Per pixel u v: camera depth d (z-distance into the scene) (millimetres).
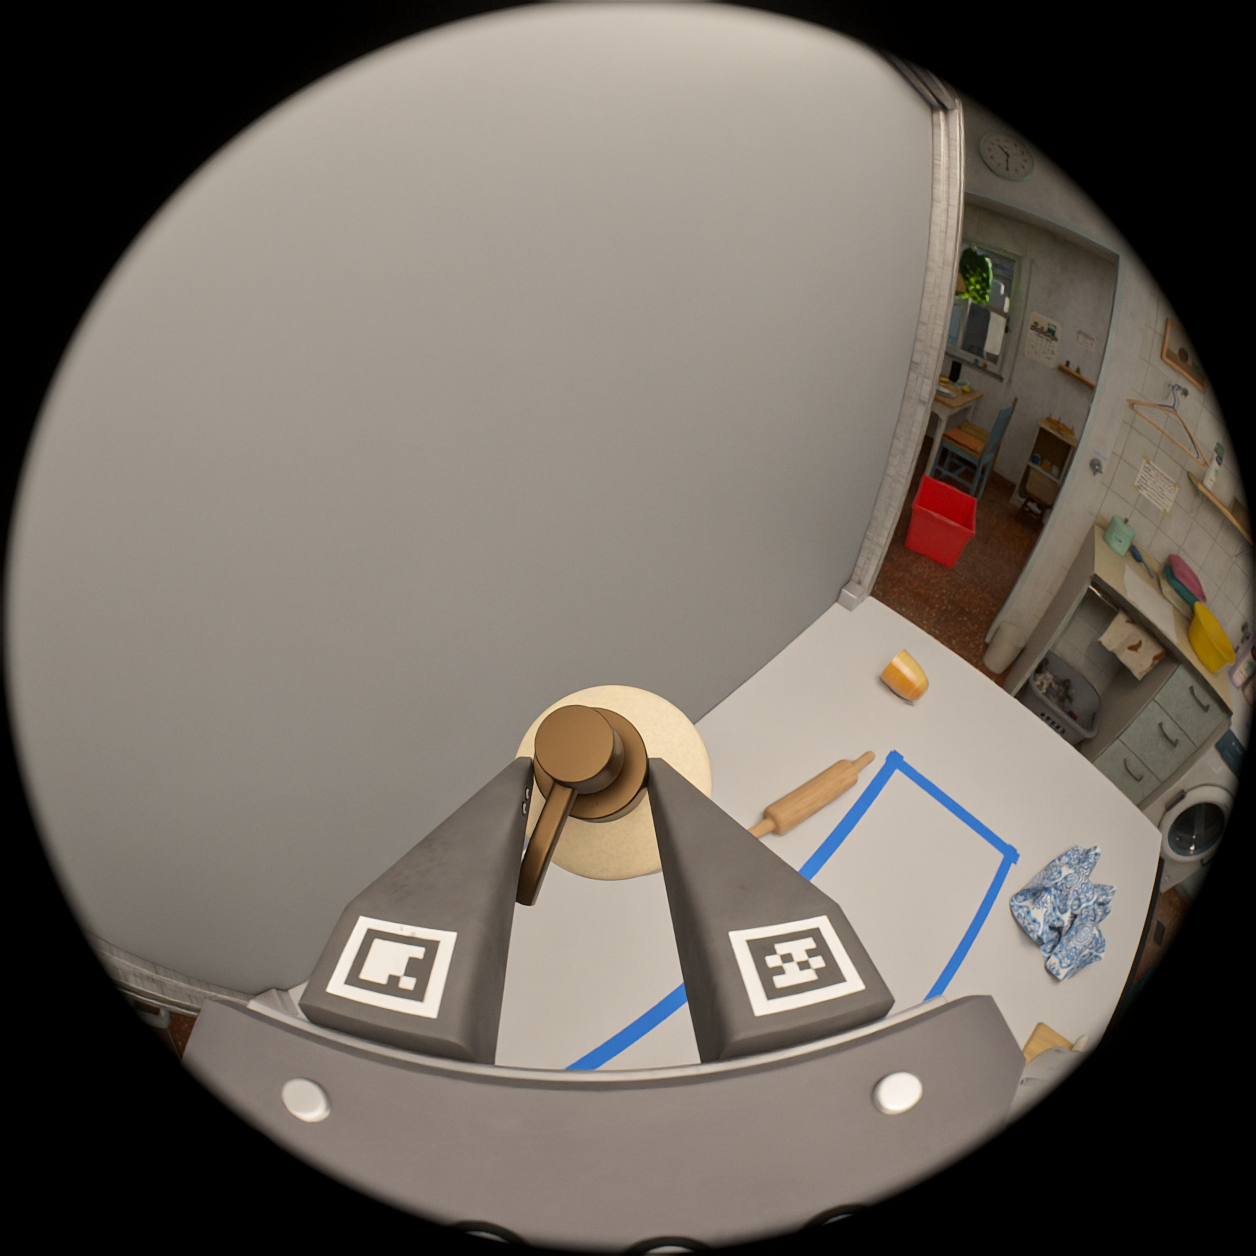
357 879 349
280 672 214
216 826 214
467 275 170
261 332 123
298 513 182
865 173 263
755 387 354
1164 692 833
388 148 101
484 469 243
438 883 67
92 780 126
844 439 517
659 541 385
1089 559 1122
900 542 2548
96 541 102
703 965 56
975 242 2213
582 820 125
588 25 84
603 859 135
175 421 113
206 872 217
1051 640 1256
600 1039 372
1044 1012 280
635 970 434
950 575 2338
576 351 236
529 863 97
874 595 2207
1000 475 3272
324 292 132
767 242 264
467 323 186
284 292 119
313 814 277
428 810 370
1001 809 529
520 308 199
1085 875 365
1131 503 1047
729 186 213
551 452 267
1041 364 2401
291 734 236
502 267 178
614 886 509
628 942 459
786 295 311
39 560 75
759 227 250
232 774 212
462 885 68
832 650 767
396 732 300
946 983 368
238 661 190
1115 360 833
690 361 294
